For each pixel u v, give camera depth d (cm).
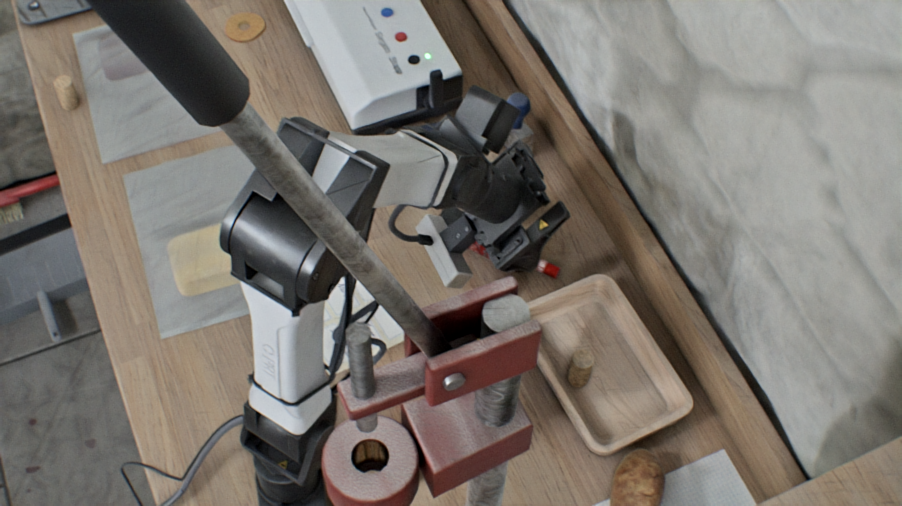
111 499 211.7
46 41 156.7
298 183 51.1
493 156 145.8
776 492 117.5
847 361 102.0
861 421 102.9
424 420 80.7
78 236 138.2
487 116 115.3
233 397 126.3
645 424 124.1
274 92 151.5
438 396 70.7
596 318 131.7
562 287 135.0
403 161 99.4
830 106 91.7
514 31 148.6
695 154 118.1
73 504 210.9
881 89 84.9
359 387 69.1
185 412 125.2
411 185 103.6
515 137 142.2
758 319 114.7
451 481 81.1
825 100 92.2
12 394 223.6
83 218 139.7
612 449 120.2
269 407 106.7
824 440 109.1
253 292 94.6
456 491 120.6
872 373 98.6
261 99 150.8
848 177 92.5
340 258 57.6
